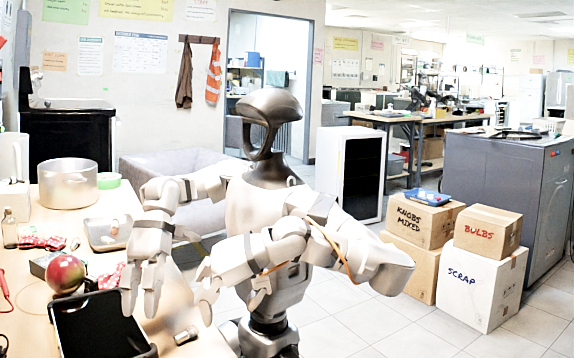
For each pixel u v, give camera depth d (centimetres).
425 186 470.6
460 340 173.7
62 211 99.8
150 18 418.9
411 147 456.4
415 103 636.8
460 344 170.4
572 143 252.4
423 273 213.2
